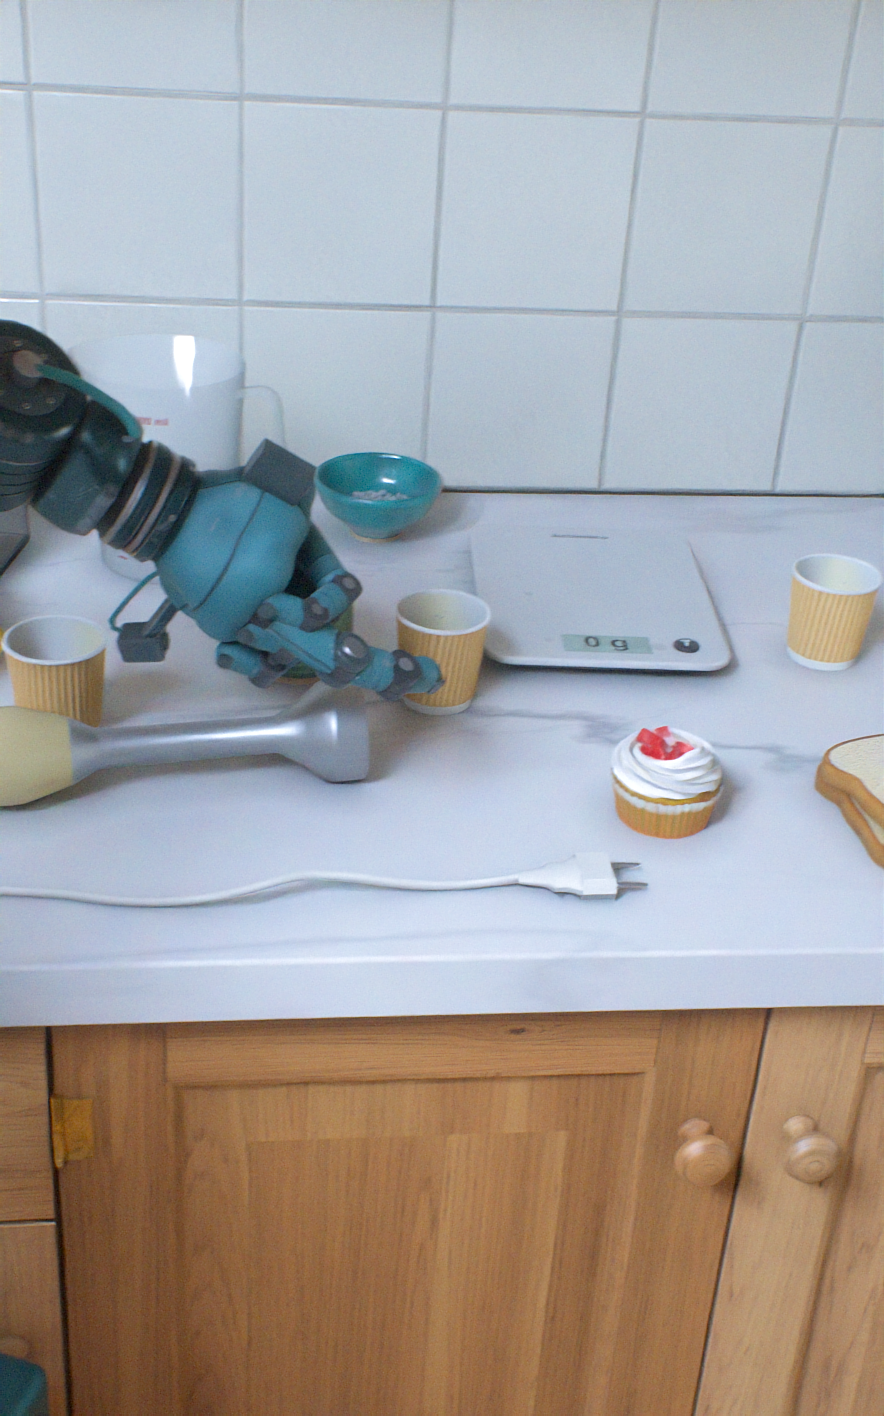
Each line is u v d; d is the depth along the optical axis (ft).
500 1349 3.671
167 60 4.184
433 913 3.139
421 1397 3.716
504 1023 3.230
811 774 3.640
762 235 4.565
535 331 4.620
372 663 3.080
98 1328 3.495
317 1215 3.420
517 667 3.957
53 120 4.221
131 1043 3.150
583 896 3.191
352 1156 3.354
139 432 2.900
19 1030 3.105
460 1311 3.601
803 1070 3.374
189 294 4.464
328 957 3.012
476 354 4.632
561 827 3.407
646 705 3.846
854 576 4.080
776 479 4.918
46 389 2.856
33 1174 3.276
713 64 4.338
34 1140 3.235
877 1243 3.653
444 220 4.447
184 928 3.055
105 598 4.116
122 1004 3.001
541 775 3.567
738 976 3.131
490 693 3.846
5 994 2.961
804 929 3.174
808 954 3.125
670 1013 3.264
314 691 3.426
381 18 4.193
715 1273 3.627
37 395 2.835
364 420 4.687
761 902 3.236
